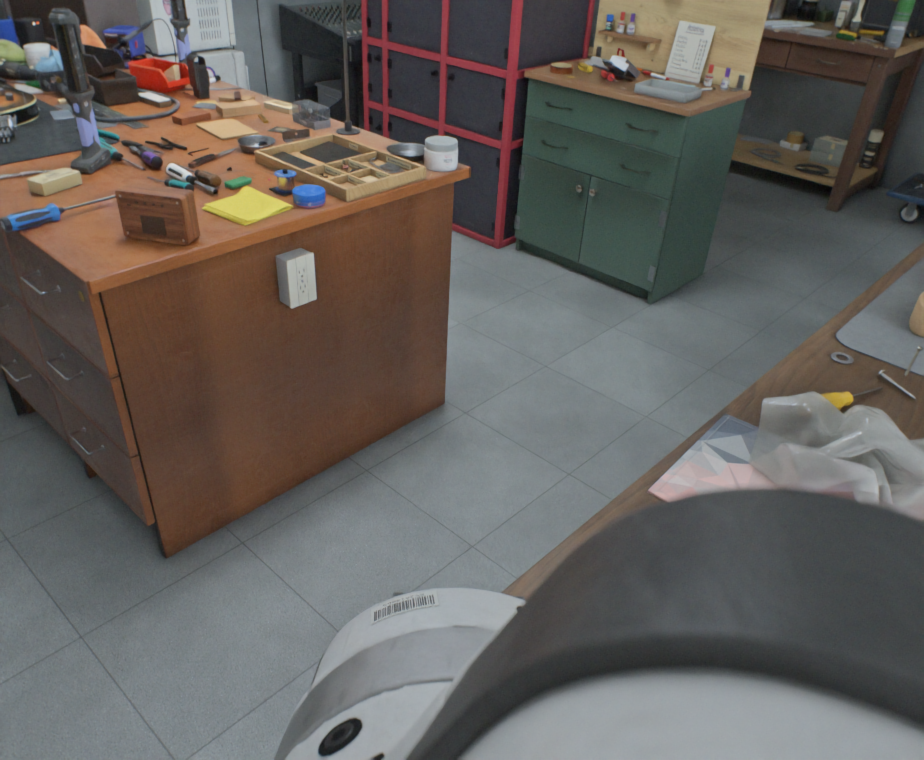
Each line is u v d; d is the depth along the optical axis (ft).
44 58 8.611
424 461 7.128
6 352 6.786
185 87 8.334
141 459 5.431
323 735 0.426
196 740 4.776
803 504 0.174
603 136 9.408
